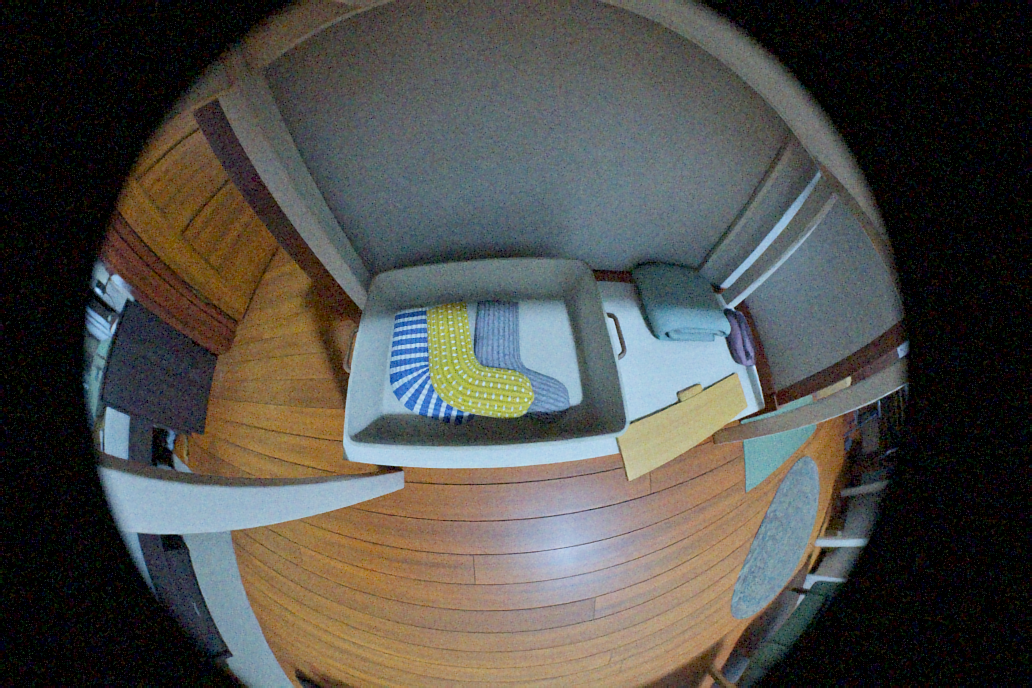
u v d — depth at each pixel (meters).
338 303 0.448
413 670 0.217
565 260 0.321
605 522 0.401
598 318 0.298
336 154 0.173
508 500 0.433
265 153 0.091
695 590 0.274
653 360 0.347
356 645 0.236
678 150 0.165
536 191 0.273
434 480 0.450
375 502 0.427
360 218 0.283
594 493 0.429
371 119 0.145
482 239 0.360
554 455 0.302
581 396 0.325
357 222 0.288
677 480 0.418
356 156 0.187
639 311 0.383
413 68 0.097
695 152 0.156
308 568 0.333
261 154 0.089
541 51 0.086
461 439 0.307
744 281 0.320
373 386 0.305
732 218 0.233
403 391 0.324
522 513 0.421
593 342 0.316
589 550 0.379
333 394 0.521
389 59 0.079
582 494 0.430
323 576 0.331
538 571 0.367
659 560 0.343
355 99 0.113
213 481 0.071
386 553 0.380
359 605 0.309
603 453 0.299
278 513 0.126
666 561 0.338
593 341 0.316
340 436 0.482
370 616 0.297
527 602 0.335
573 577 0.355
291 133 0.115
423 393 0.320
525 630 0.299
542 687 0.187
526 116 0.168
